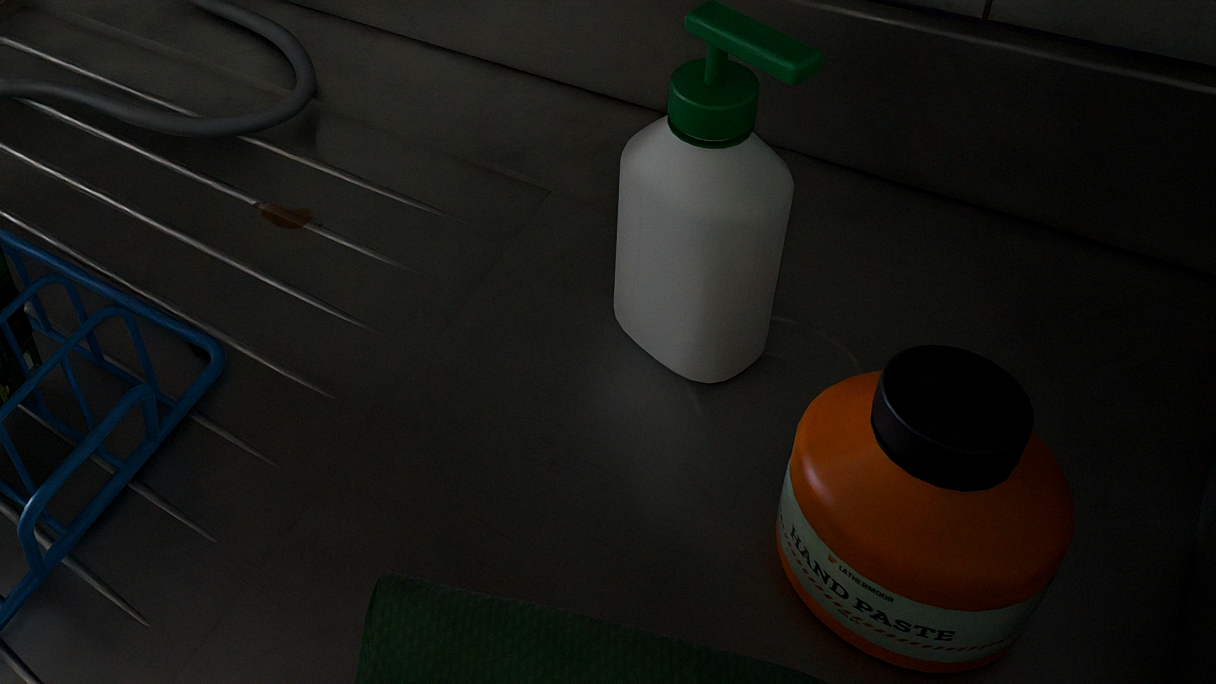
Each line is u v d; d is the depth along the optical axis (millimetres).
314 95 720
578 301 544
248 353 564
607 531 448
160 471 518
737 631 408
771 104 588
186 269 624
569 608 426
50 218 685
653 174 451
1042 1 484
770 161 436
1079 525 415
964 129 525
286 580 457
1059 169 506
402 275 587
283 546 469
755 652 401
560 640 403
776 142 600
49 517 497
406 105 693
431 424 504
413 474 485
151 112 724
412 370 536
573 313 539
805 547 393
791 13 550
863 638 387
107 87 791
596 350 519
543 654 401
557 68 676
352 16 776
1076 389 459
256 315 585
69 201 694
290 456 510
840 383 406
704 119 422
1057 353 473
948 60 511
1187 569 396
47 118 774
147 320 598
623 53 635
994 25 511
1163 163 474
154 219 659
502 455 484
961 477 345
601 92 663
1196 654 348
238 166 689
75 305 537
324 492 486
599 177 610
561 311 541
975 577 345
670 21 601
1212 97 447
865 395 390
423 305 567
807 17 546
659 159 449
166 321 579
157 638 453
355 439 511
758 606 413
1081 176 501
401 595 427
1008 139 514
